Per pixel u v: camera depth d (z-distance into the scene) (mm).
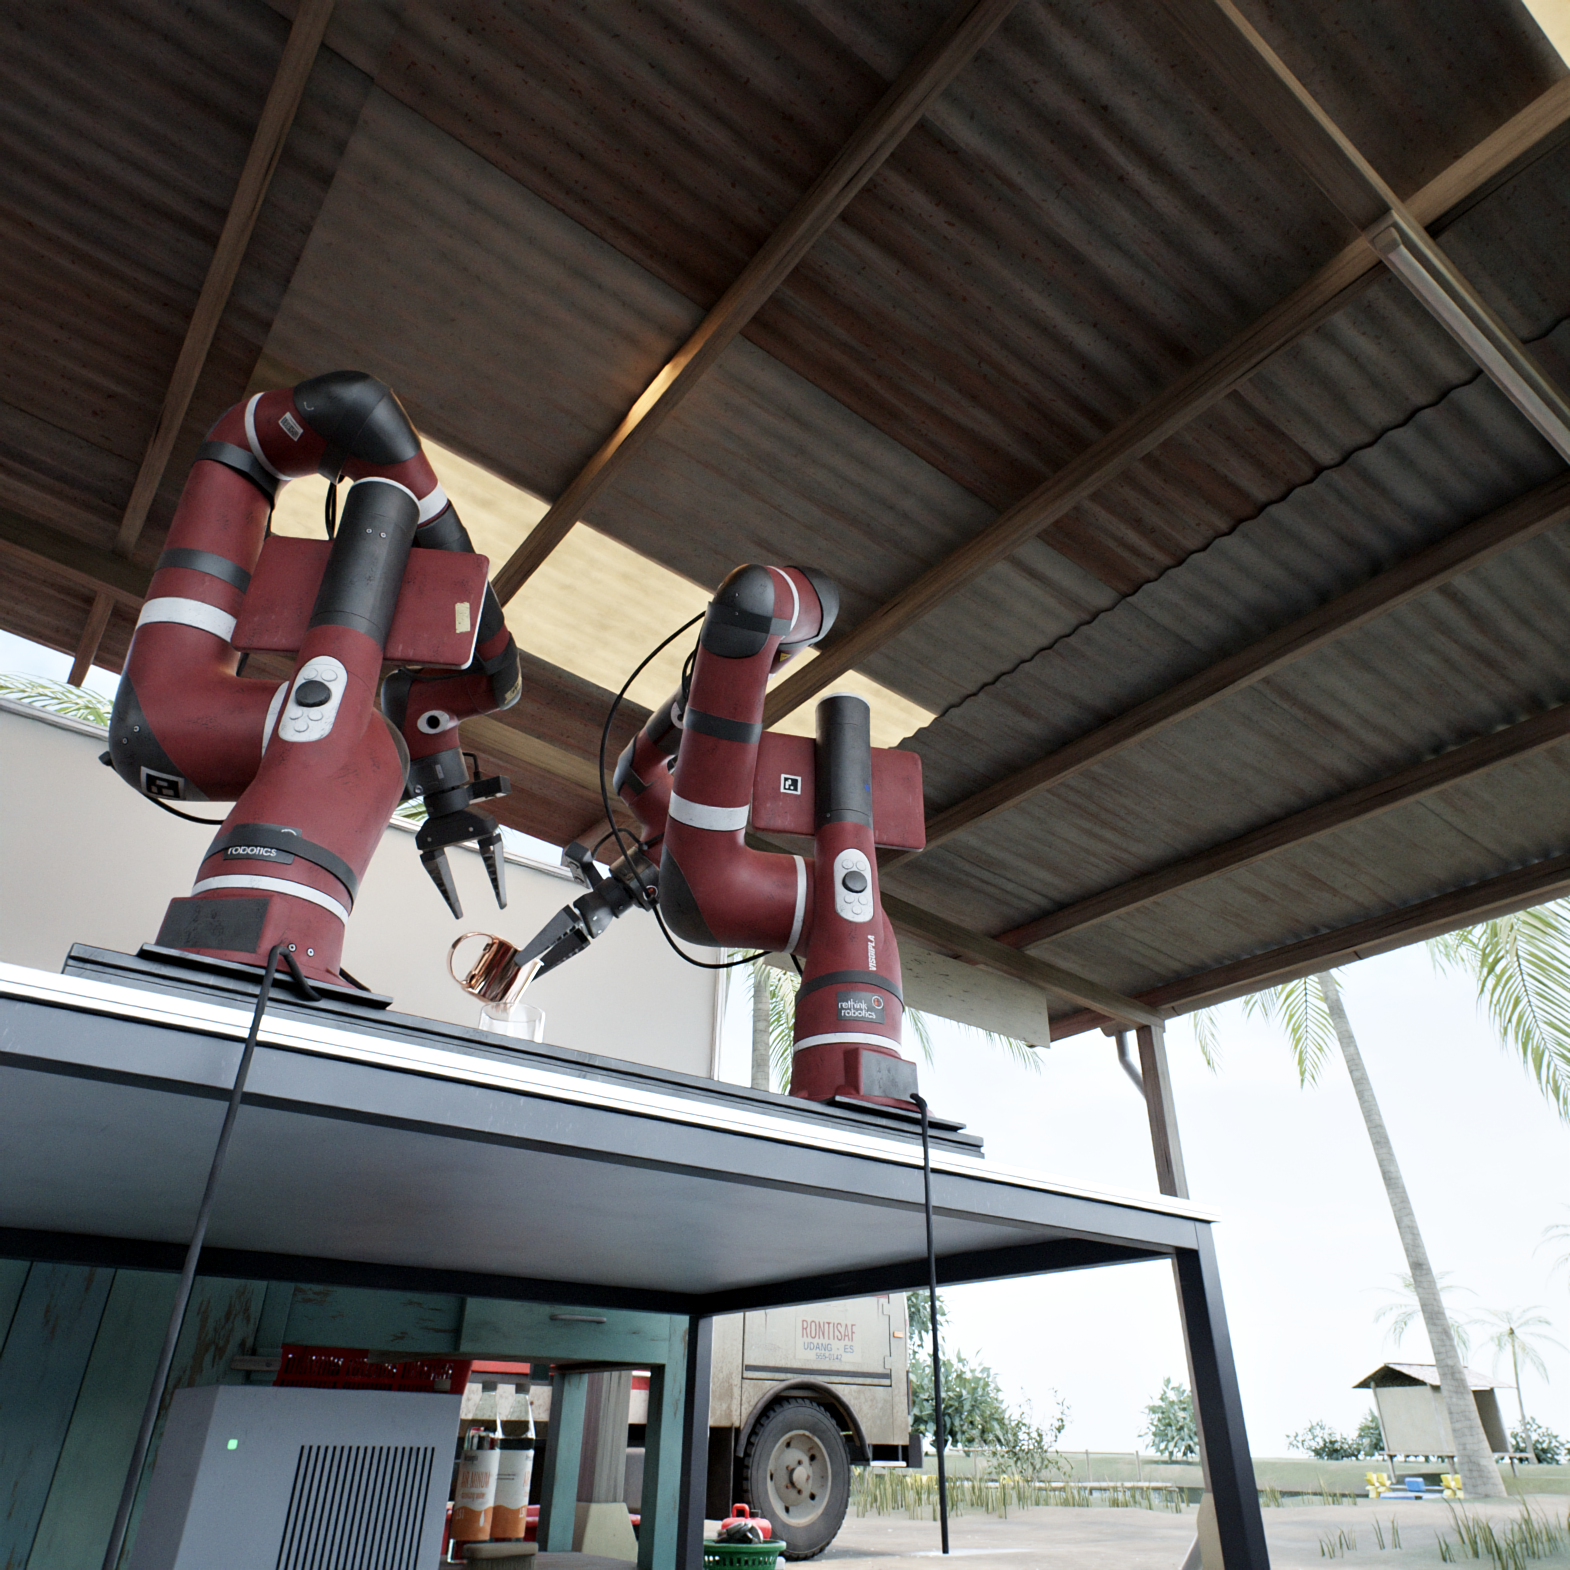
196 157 2250
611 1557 2732
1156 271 2302
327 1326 2108
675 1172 1111
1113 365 2488
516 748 3606
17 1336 1809
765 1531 4843
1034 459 2715
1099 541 2931
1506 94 1980
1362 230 1970
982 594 3128
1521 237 2181
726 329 2352
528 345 2541
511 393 2657
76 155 2262
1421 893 4330
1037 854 4306
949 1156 1281
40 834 2018
